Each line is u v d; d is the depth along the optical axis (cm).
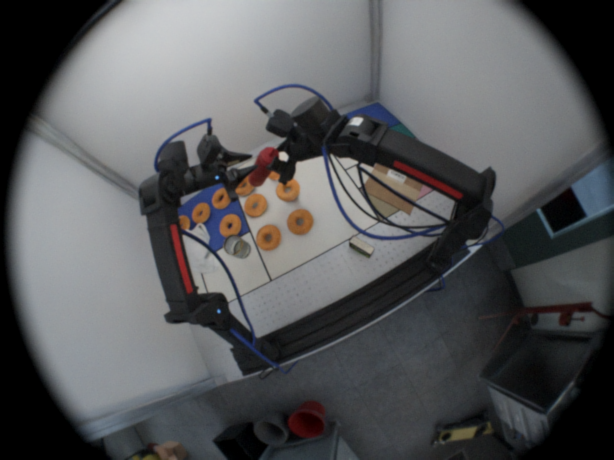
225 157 43.0
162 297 68.0
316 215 80.9
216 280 79.4
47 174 23.5
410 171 29.9
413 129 86.7
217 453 116.2
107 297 40.3
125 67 30.0
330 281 72.8
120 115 42.4
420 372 126.6
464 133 58.0
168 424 130.3
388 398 124.0
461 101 49.9
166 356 52.4
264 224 83.3
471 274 142.3
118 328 39.1
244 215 86.1
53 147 25.3
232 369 67.2
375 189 79.9
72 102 23.6
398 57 61.5
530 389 54.0
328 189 83.5
